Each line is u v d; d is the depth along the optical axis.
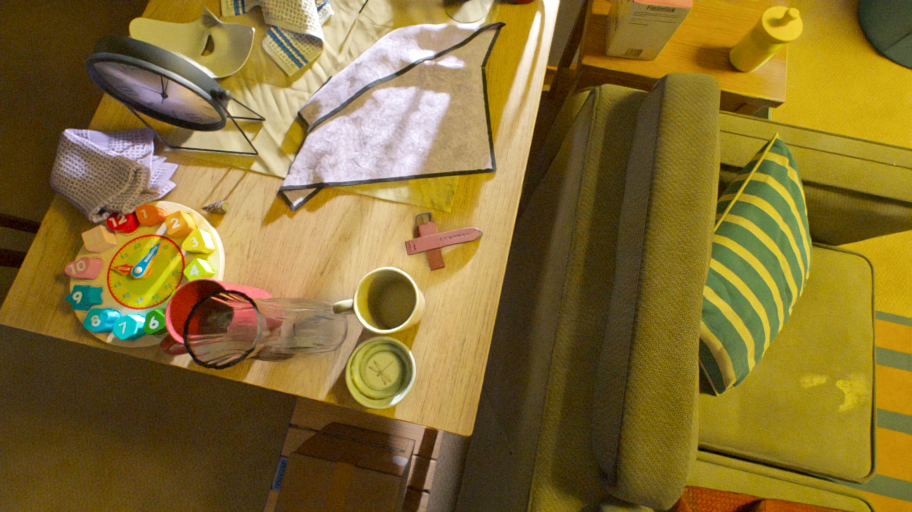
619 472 0.353
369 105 0.533
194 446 1.137
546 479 0.398
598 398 0.405
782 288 0.597
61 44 1.436
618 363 0.394
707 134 0.411
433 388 0.463
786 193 0.578
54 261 0.495
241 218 0.509
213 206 0.502
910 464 1.131
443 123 0.537
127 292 0.478
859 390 0.765
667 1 0.618
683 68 0.735
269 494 1.076
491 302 0.486
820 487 0.743
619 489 0.357
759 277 0.567
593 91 0.525
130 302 0.475
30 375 1.178
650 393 0.358
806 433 0.739
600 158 0.476
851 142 0.685
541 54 0.566
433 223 0.501
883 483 1.120
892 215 0.706
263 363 0.469
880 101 1.400
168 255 0.488
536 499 0.396
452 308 0.484
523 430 0.454
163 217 0.492
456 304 0.486
